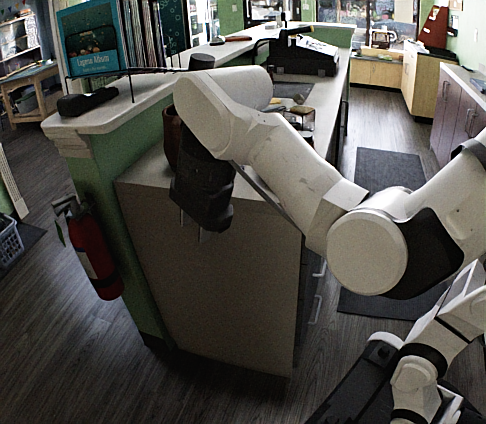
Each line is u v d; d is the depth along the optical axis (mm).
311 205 327
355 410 964
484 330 492
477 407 1002
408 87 3715
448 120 2267
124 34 736
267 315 1047
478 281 565
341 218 282
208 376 1302
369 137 3205
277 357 1198
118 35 721
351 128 3398
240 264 939
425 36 3810
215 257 954
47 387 1174
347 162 2785
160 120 1123
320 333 1465
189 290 1095
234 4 4825
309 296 1146
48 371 1249
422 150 2961
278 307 1005
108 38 732
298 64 1769
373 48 4480
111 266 994
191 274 1037
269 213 804
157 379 1281
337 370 1294
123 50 746
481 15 2123
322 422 924
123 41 736
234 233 876
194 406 1179
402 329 1429
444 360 623
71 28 735
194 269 1017
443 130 2412
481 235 224
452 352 605
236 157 371
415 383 663
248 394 1227
